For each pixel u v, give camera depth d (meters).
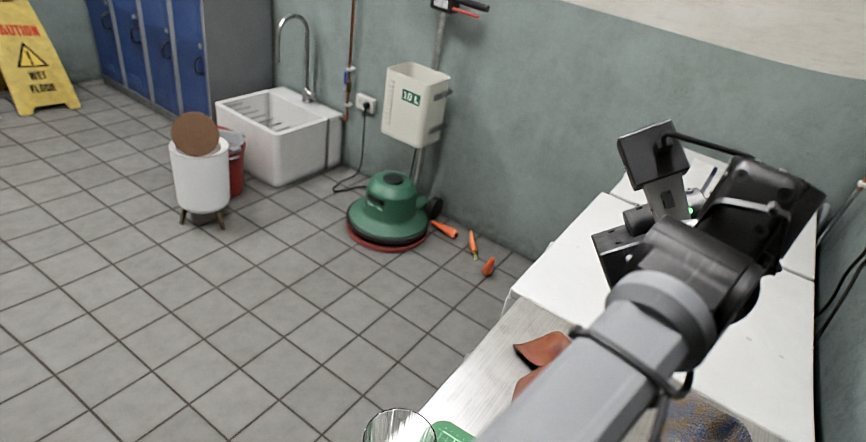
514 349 0.892
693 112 1.951
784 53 1.727
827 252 1.688
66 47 3.361
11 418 1.566
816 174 1.806
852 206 1.703
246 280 2.191
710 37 1.826
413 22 2.493
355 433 1.688
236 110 2.818
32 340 1.786
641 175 0.398
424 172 2.818
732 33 1.785
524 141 2.400
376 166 3.008
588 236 1.295
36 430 1.543
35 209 2.350
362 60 2.762
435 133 2.419
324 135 2.931
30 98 3.016
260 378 1.803
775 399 0.936
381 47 2.658
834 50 1.661
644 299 0.258
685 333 0.249
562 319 0.977
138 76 3.249
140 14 2.973
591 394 0.224
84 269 2.092
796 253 1.396
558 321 0.970
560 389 0.225
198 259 2.251
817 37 1.670
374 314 2.144
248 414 1.683
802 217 0.316
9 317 1.852
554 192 2.414
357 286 2.269
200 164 2.201
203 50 2.770
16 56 2.944
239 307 2.059
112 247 2.225
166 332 1.900
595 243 0.461
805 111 1.755
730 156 1.937
